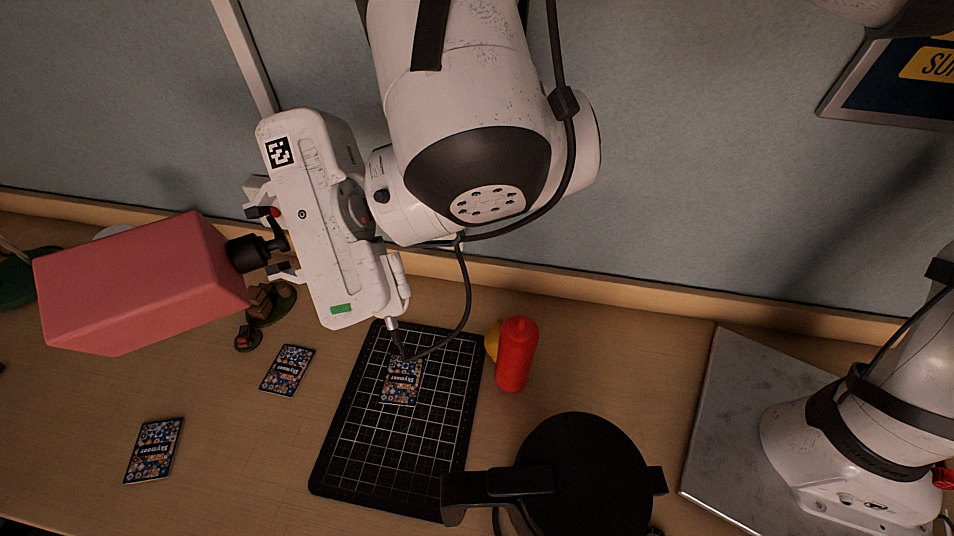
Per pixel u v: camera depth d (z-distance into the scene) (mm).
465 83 193
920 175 480
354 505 547
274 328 725
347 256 351
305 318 739
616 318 745
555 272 725
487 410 634
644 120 494
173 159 706
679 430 616
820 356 698
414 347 700
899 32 156
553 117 228
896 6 148
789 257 620
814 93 433
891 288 629
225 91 574
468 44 197
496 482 314
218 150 669
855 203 526
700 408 621
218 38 512
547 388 658
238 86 563
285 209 351
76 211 857
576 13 417
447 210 230
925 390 396
